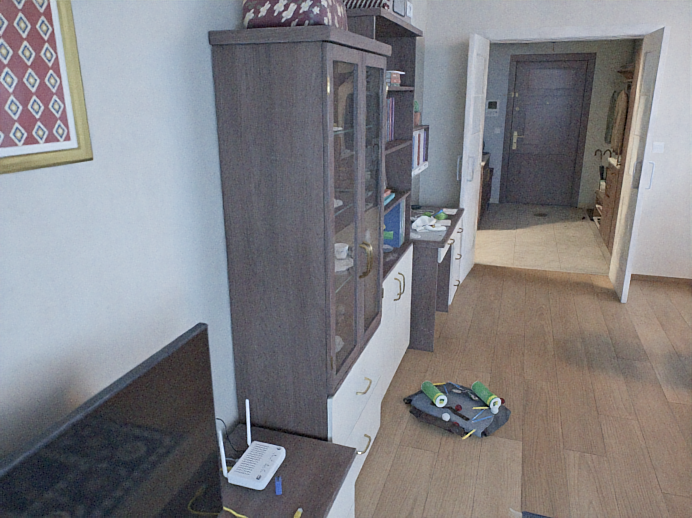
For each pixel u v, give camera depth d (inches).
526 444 103.16
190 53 61.55
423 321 138.47
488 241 244.53
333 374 72.65
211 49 65.50
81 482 36.57
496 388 122.78
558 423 109.66
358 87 71.93
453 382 125.42
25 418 44.52
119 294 53.90
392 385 124.27
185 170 62.63
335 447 71.76
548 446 102.55
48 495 33.95
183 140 61.75
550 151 311.77
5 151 40.31
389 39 118.76
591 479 93.74
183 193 62.65
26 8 40.92
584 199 313.06
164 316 61.28
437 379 126.78
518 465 97.36
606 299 175.25
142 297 57.32
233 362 77.86
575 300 174.54
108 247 51.87
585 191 311.68
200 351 49.39
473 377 127.58
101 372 52.46
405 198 127.09
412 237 136.11
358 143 74.19
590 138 303.10
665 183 181.44
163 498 45.89
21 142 41.53
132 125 53.53
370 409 95.25
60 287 46.77
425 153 165.63
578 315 162.78
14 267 42.28
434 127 200.86
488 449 101.77
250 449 69.24
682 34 168.40
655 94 152.79
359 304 82.08
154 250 58.53
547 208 313.68
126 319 55.22
